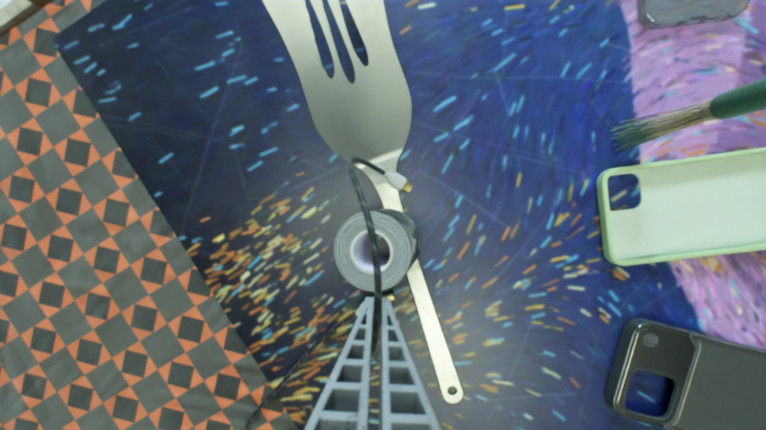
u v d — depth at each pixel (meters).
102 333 0.295
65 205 0.290
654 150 0.264
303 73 0.226
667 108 0.262
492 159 0.270
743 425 0.260
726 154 0.251
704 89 0.261
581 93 0.265
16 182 0.291
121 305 0.293
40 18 0.283
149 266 0.290
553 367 0.277
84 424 0.300
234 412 0.293
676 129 0.219
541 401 0.279
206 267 0.286
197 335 0.291
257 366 0.290
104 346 0.296
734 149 0.262
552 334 0.275
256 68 0.275
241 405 0.293
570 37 0.263
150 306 0.292
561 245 0.271
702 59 0.260
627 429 0.277
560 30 0.263
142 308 0.292
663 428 0.275
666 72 0.261
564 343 0.275
